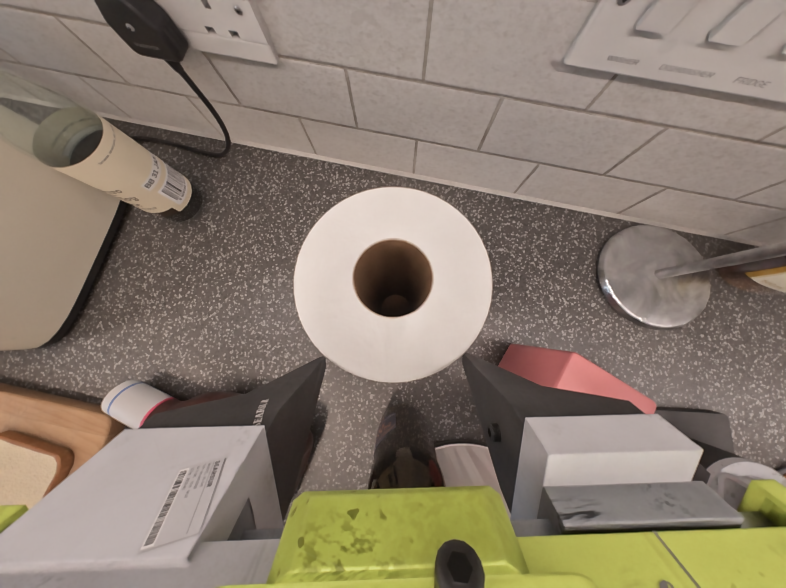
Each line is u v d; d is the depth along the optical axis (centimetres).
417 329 12.3
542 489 6.3
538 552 5.2
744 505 6.5
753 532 5.4
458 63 21.7
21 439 29.2
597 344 34.0
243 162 39.1
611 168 29.1
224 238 36.8
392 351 12.1
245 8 20.2
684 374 33.3
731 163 25.2
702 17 15.3
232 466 5.9
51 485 27.9
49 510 5.1
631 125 23.7
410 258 15.7
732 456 24.8
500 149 29.9
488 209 37.6
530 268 36.0
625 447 6.2
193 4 20.8
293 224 37.2
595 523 5.6
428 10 18.6
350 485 31.0
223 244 36.7
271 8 20.7
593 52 18.1
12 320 28.6
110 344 34.1
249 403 8.3
